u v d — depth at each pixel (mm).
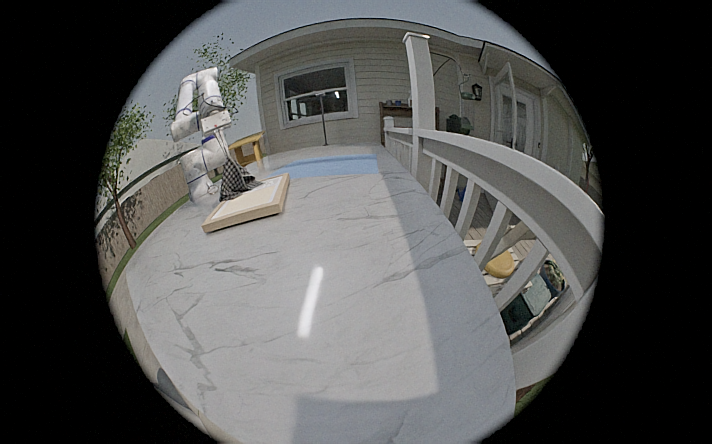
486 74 940
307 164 756
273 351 106
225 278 181
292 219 307
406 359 96
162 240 285
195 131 360
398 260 197
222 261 212
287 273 192
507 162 157
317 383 83
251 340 112
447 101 1599
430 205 310
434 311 131
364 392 75
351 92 1728
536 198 126
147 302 88
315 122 1986
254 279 183
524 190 155
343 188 420
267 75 1488
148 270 160
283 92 1716
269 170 788
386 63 1395
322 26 847
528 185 142
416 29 757
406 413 51
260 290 168
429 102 522
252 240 258
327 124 2021
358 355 106
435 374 76
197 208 475
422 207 305
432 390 64
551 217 93
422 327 119
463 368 71
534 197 131
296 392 73
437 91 1539
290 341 117
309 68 1491
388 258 202
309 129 2067
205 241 265
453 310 126
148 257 203
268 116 1915
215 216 309
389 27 817
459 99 1522
